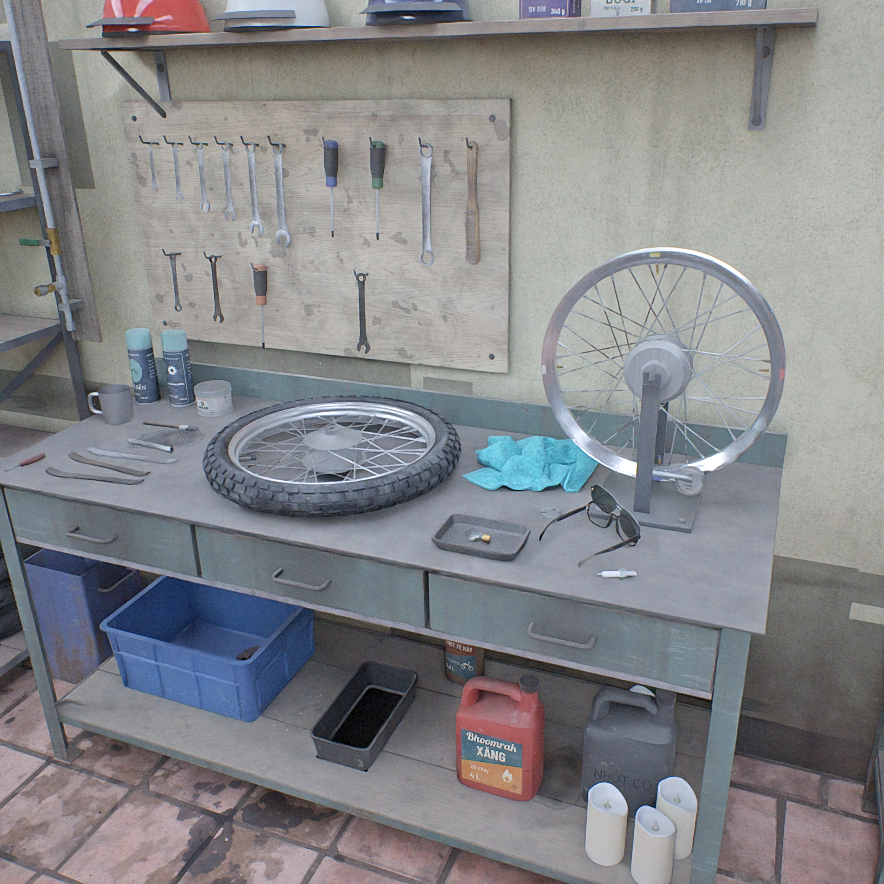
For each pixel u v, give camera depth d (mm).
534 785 1917
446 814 1895
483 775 1928
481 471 1904
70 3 2183
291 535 1666
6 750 2327
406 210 2032
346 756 2006
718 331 1883
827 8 1591
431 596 1607
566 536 1642
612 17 1515
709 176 1773
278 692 2263
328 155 2000
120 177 2324
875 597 1974
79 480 1913
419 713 2194
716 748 1495
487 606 1566
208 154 2175
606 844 1742
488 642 1603
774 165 1721
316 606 1731
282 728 2154
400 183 2012
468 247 1968
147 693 2286
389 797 1942
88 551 1927
